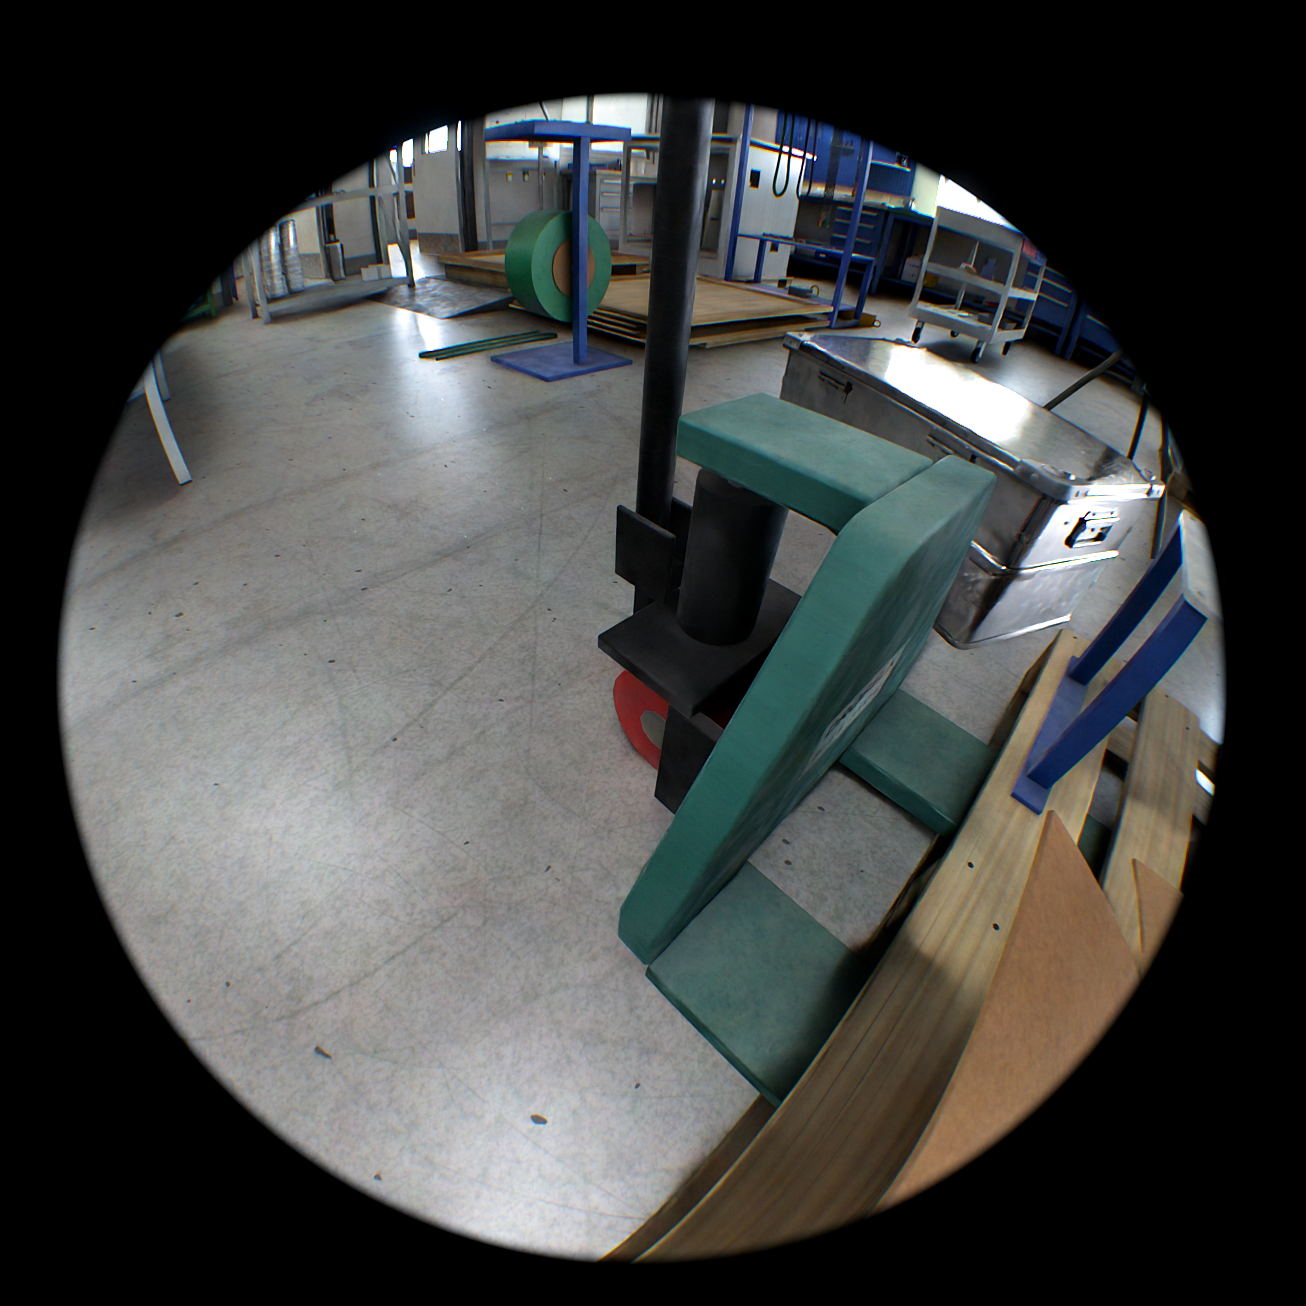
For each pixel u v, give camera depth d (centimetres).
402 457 133.5
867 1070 37.8
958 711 82.1
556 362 194.7
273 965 49.8
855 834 65.9
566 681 81.2
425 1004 49.2
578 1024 49.3
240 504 114.4
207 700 73.6
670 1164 41.2
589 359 199.8
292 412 156.8
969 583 87.0
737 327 252.3
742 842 44.8
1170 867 50.2
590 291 182.2
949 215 235.8
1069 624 101.8
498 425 151.2
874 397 97.2
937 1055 38.4
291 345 221.7
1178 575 125.4
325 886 56.5
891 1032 39.8
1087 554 85.1
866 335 297.1
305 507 113.9
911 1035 39.6
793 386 119.8
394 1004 48.9
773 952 49.4
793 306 263.8
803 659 32.4
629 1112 44.1
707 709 57.7
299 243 389.4
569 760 71.1
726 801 36.8
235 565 97.5
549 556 104.7
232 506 113.7
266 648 82.0
